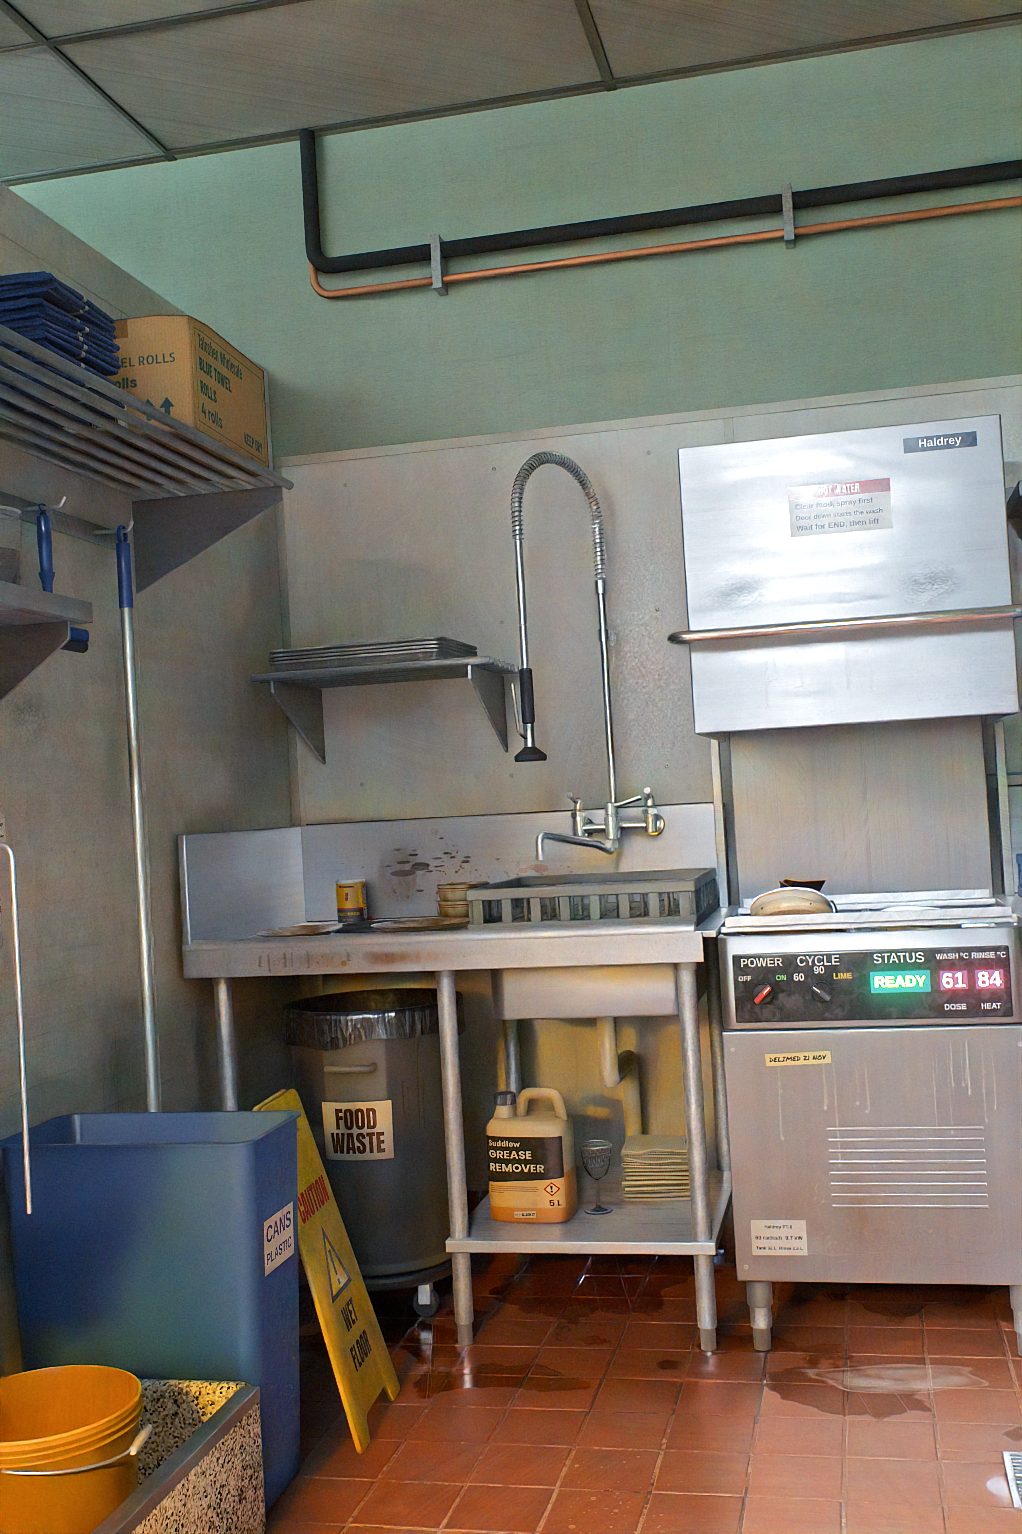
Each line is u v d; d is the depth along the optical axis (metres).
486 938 3.112
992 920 3.001
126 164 4.090
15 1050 2.631
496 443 3.872
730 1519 2.348
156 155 4.039
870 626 2.901
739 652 3.017
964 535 2.926
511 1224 3.264
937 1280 2.941
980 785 3.532
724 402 3.750
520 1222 3.267
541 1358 3.073
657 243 3.791
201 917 3.321
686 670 3.763
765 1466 2.525
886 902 3.507
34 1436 2.299
